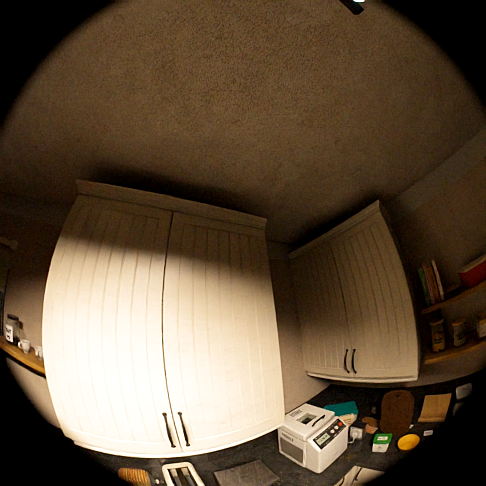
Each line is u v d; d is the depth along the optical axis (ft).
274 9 0.348
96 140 1.180
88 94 0.640
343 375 2.081
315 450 0.749
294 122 1.494
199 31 0.521
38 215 1.343
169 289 1.513
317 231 4.105
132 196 1.668
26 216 1.096
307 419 1.741
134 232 1.555
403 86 0.701
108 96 0.794
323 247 3.421
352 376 1.918
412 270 2.244
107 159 1.490
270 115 1.418
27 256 0.993
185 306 1.519
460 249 1.227
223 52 0.756
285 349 3.052
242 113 1.383
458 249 1.273
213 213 2.218
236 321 1.717
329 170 2.184
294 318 3.578
